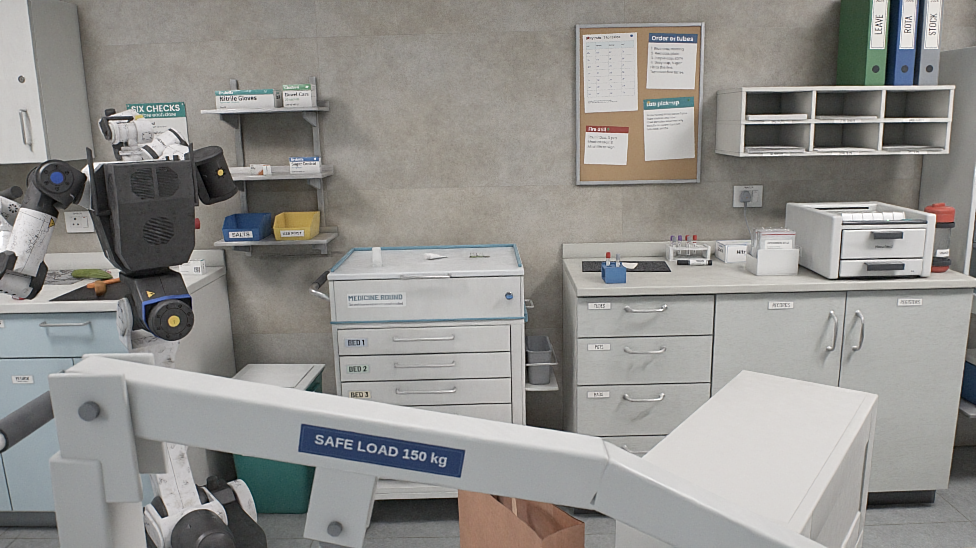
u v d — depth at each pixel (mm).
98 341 2440
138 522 763
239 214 2897
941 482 2596
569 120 2849
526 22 2771
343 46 2793
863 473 1770
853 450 1571
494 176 2897
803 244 2638
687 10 2758
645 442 2565
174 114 2843
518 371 2499
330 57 2802
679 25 2753
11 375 2467
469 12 2764
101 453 686
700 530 709
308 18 2771
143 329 2030
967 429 3120
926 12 2486
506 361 2483
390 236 2950
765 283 2430
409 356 2474
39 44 2525
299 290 3000
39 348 2446
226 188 2153
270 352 3058
